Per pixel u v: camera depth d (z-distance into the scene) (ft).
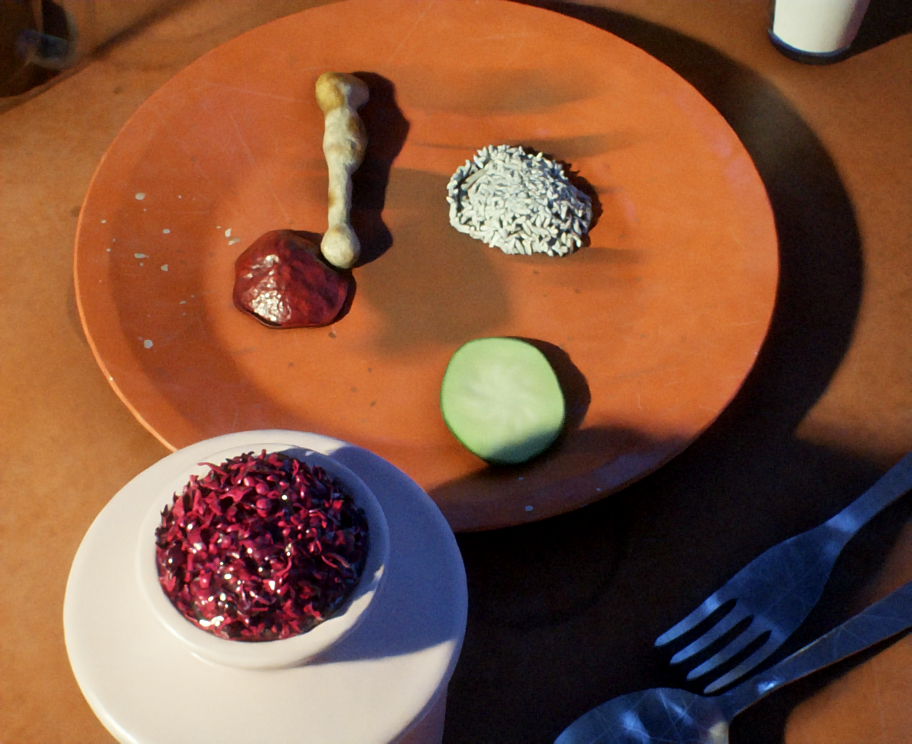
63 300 1.921
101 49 2.175
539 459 1.741
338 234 1.907
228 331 1.872
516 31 2.099
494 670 1.650
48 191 2.023
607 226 1.974
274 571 1.264
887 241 1.994
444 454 1.766
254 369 1.841
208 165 1.995
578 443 1.753
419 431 1.796
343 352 1.857
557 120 2.063
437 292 1.910
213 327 1.871
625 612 1.691
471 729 1.612
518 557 1.728
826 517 1.761
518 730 1.612
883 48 2.199
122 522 1.410
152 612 1.284
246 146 2.025
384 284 1.916
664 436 1.728
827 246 1.987
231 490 1.296
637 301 1.906
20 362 1.867
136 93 2.125
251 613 1.257
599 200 1.998
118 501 1.424
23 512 1.750
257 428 1.762
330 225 1.932
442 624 1.358
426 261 1.937
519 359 1.830
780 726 1.617
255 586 1.262
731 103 2.129
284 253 1.887
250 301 1.884
